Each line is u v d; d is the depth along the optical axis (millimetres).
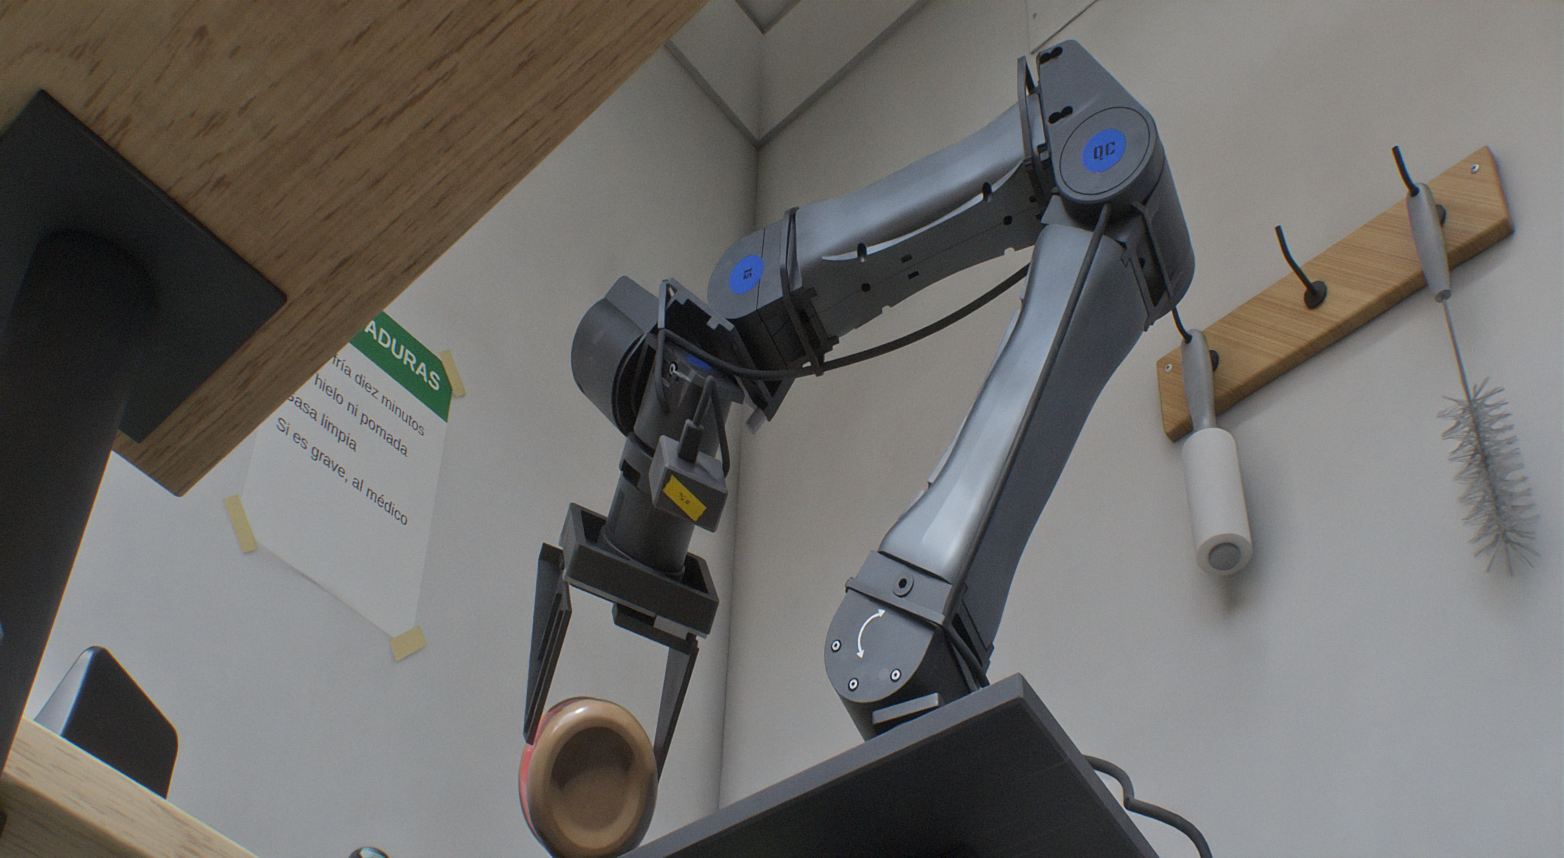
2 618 492
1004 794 741
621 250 2274
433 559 1807
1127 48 2095
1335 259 1683
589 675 1936
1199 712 1588
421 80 524
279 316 588
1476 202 1593
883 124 2428
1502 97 1649
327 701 1636
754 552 2207
